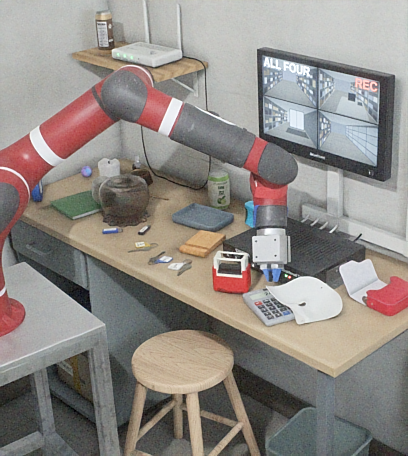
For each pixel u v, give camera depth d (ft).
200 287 7.676
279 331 7.015
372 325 7.057
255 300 7.340
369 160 7.586
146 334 9.640
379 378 8.743
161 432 9.781
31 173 7.385
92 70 9.901
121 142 10.484
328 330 7.009
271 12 8.155
